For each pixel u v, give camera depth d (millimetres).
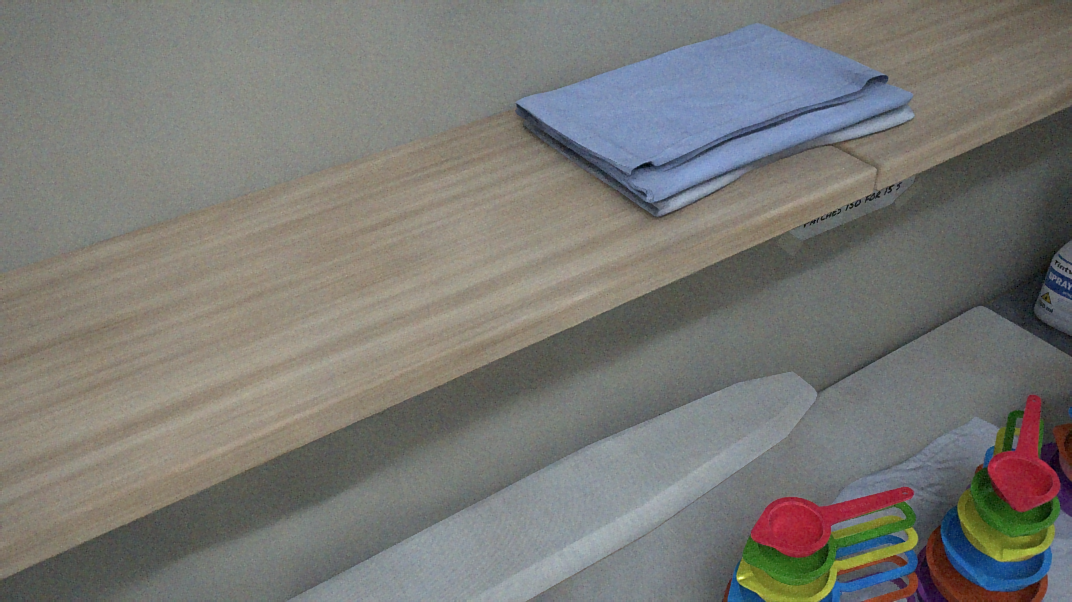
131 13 514
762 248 965
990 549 792
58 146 531
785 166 590
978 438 1084
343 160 637
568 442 961
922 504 1011
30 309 515
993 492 830
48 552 393
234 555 784
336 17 580
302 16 568
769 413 942
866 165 584
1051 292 1234
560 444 956
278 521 791
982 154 1108
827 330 1132
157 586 755
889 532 775
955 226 1168
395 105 636
